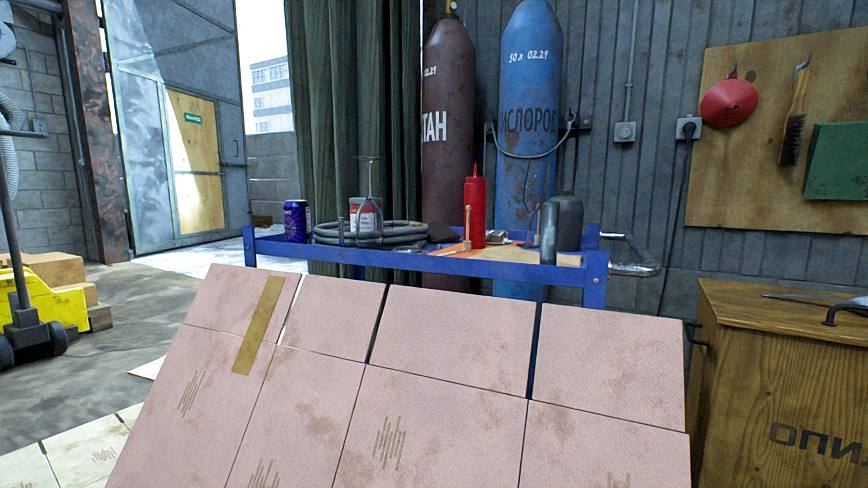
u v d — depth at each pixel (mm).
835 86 1099
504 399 571
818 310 861
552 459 520
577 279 598
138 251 4303
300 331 740
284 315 768
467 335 632
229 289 847
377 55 1473
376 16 1442
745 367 811
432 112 1451
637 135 1389
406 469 573
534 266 621
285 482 622
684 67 1288
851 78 1081
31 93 3764
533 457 528
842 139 1061
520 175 1313
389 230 855
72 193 4099
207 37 5189
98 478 1119
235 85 5759
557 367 568
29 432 1330
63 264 2254
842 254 1153
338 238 864
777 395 790
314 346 715
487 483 532
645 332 550
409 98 1531
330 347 704
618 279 1486
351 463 602
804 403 769
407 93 1516
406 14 1446
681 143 1318
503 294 1414
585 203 1507
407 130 1545
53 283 2221
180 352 813
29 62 3733
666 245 1385
